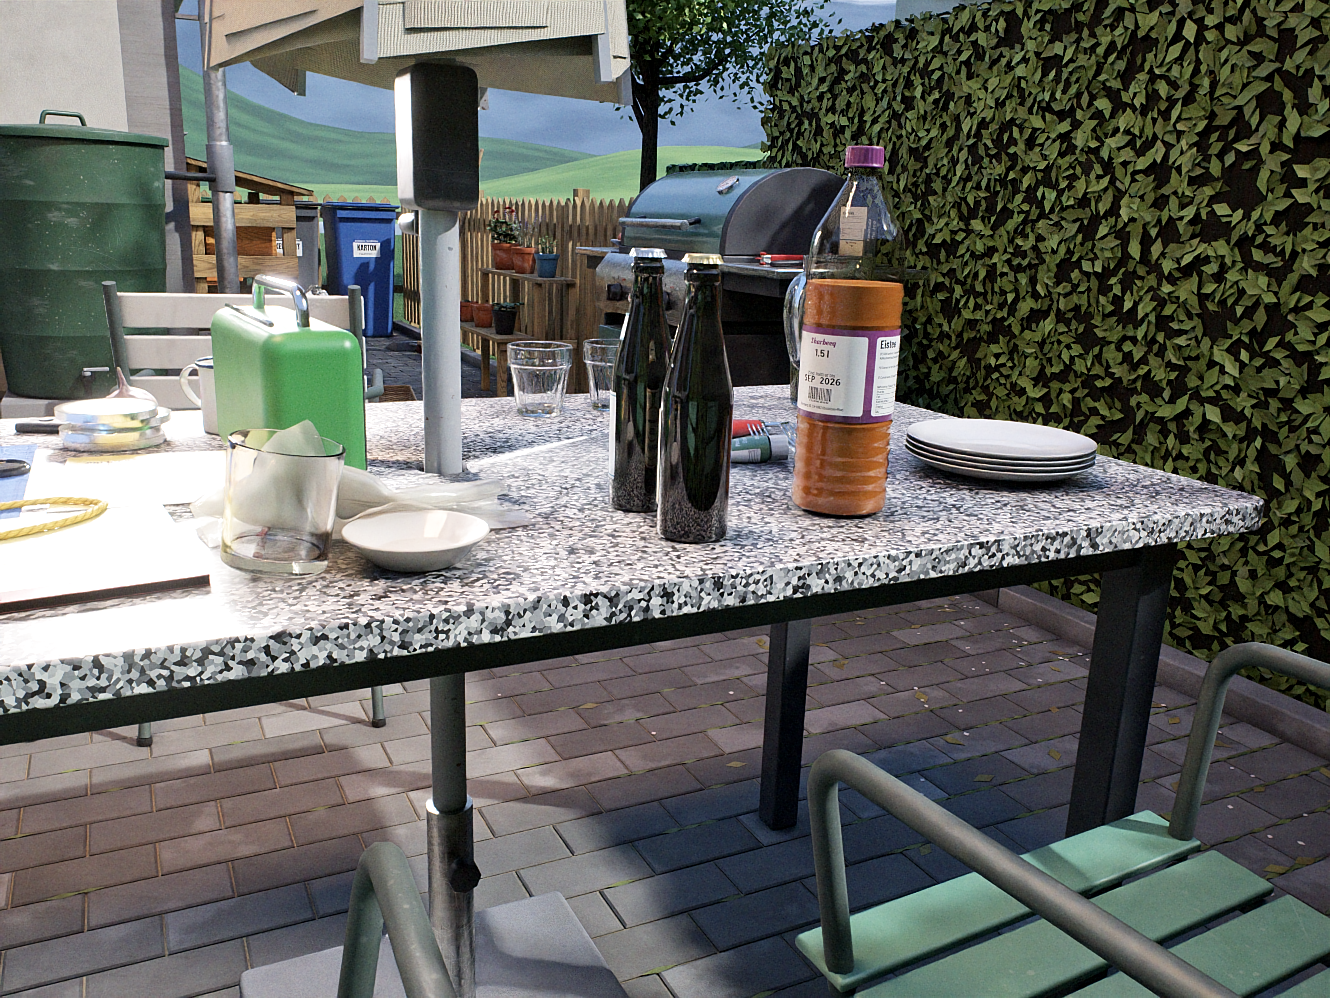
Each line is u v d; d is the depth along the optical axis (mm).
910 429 1206
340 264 8169
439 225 1035
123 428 1144
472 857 1229
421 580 777
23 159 3163
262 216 4343
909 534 934
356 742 2094
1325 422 2212
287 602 725
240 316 1016
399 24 832
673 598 802
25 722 687
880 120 3393
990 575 1038
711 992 1454
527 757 2060
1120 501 1074
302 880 1665
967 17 3021
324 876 1679
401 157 1031
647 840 1800
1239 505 1076
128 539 820
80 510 917
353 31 852
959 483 1125
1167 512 1038
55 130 3148
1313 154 2205
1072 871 964
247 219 4321
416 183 1000
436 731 1174
